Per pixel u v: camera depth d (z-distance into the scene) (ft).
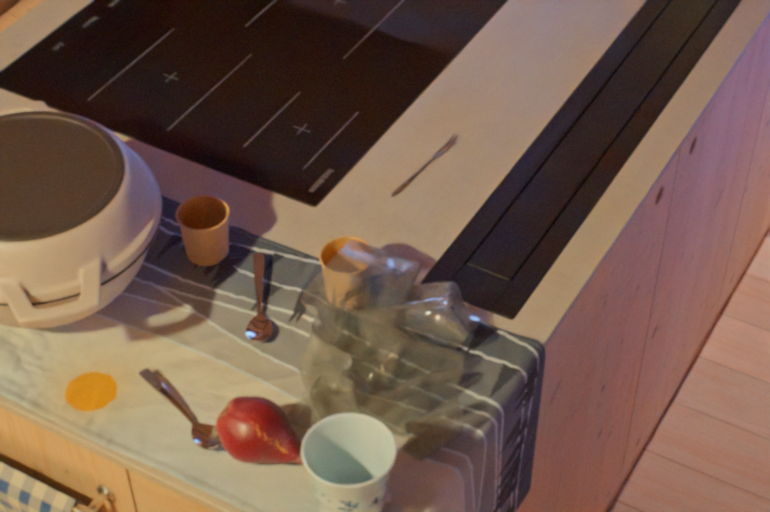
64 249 4.579
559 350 5.427
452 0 6.578
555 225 5.435
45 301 4.617
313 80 6.133
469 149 5.779
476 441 4.662
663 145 5.786
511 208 5.510
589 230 5.414
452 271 5.255
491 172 5.671
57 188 4.720
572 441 6.249
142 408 4.781
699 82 6.097
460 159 5.733
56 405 4.792
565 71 6.165
